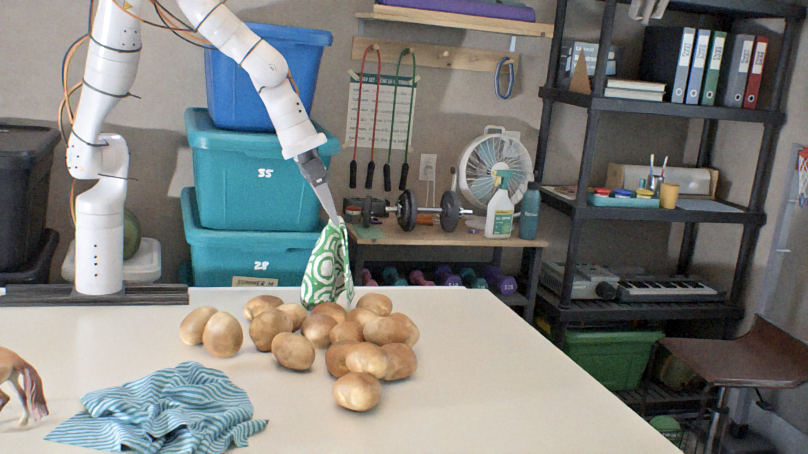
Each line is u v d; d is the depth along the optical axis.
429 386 1.423
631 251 3.764
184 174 3.046
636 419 1.378
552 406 1.395
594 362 3.377
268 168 2.387
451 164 3.372
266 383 1.368
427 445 1.216
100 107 1.505
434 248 3.447
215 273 2.423
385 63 3.176
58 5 2.772
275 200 2.428
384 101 3.213
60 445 1.110
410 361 1.421
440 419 1.304
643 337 3.385
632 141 3.614
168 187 3.040
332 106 3.154
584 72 3.145
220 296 1.771
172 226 3.082
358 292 1.897
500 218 3.039
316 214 2.493
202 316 1.467
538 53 3.366
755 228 3.439
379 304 1.686
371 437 1.222
